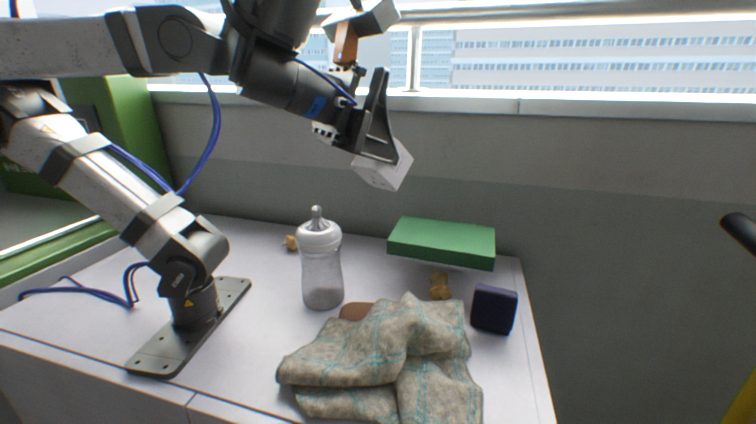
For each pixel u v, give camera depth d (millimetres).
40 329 475
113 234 714
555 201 608
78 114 712
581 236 619
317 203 761
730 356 625
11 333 475
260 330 473
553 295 681
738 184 519
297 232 476
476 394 362
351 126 384
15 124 350
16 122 350
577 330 696
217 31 324
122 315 502
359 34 367
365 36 361
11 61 329
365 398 357
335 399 354
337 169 712
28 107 371
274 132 722
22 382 482
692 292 601
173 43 304
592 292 655
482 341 454
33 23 318
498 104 564
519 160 599
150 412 399
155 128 781
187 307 444
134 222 394
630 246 601
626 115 518
